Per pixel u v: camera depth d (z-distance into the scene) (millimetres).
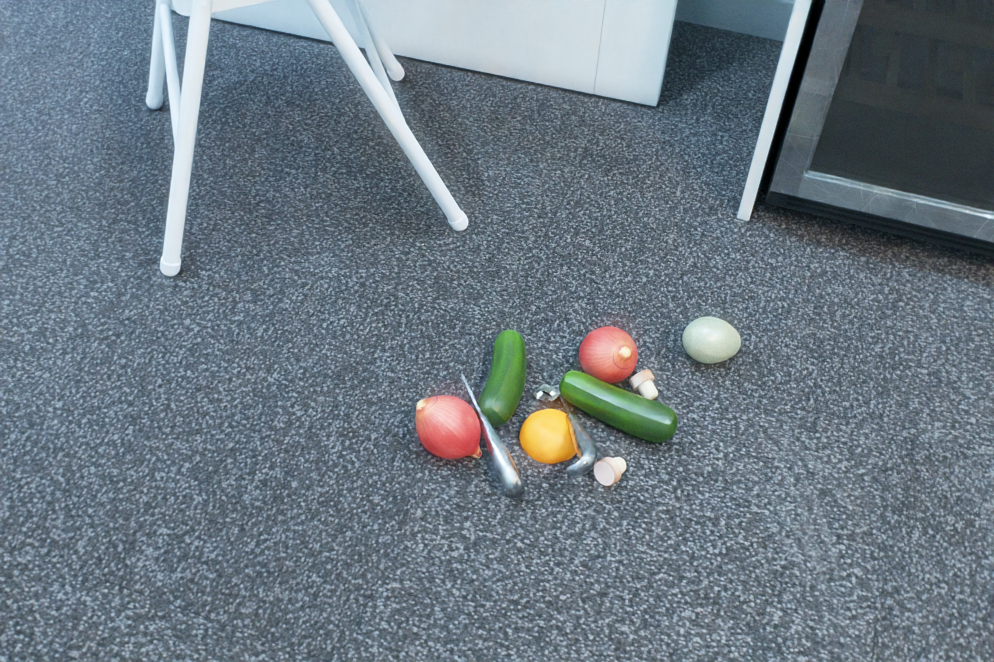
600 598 1023
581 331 1300
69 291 1313
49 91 1651
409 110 1655
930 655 993
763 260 1418
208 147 1557
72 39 1773
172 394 1194
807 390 1242
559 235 1439
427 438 1104
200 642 971
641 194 1517
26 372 1210
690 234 1453
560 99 1699
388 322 1297
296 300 1319
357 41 1770
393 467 1131
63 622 980
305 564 1037
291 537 1060
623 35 1608
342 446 1149
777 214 1495
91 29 1801
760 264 1411
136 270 1348
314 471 1122
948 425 1210
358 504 1093
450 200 1388
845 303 1360
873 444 1184
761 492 1127
